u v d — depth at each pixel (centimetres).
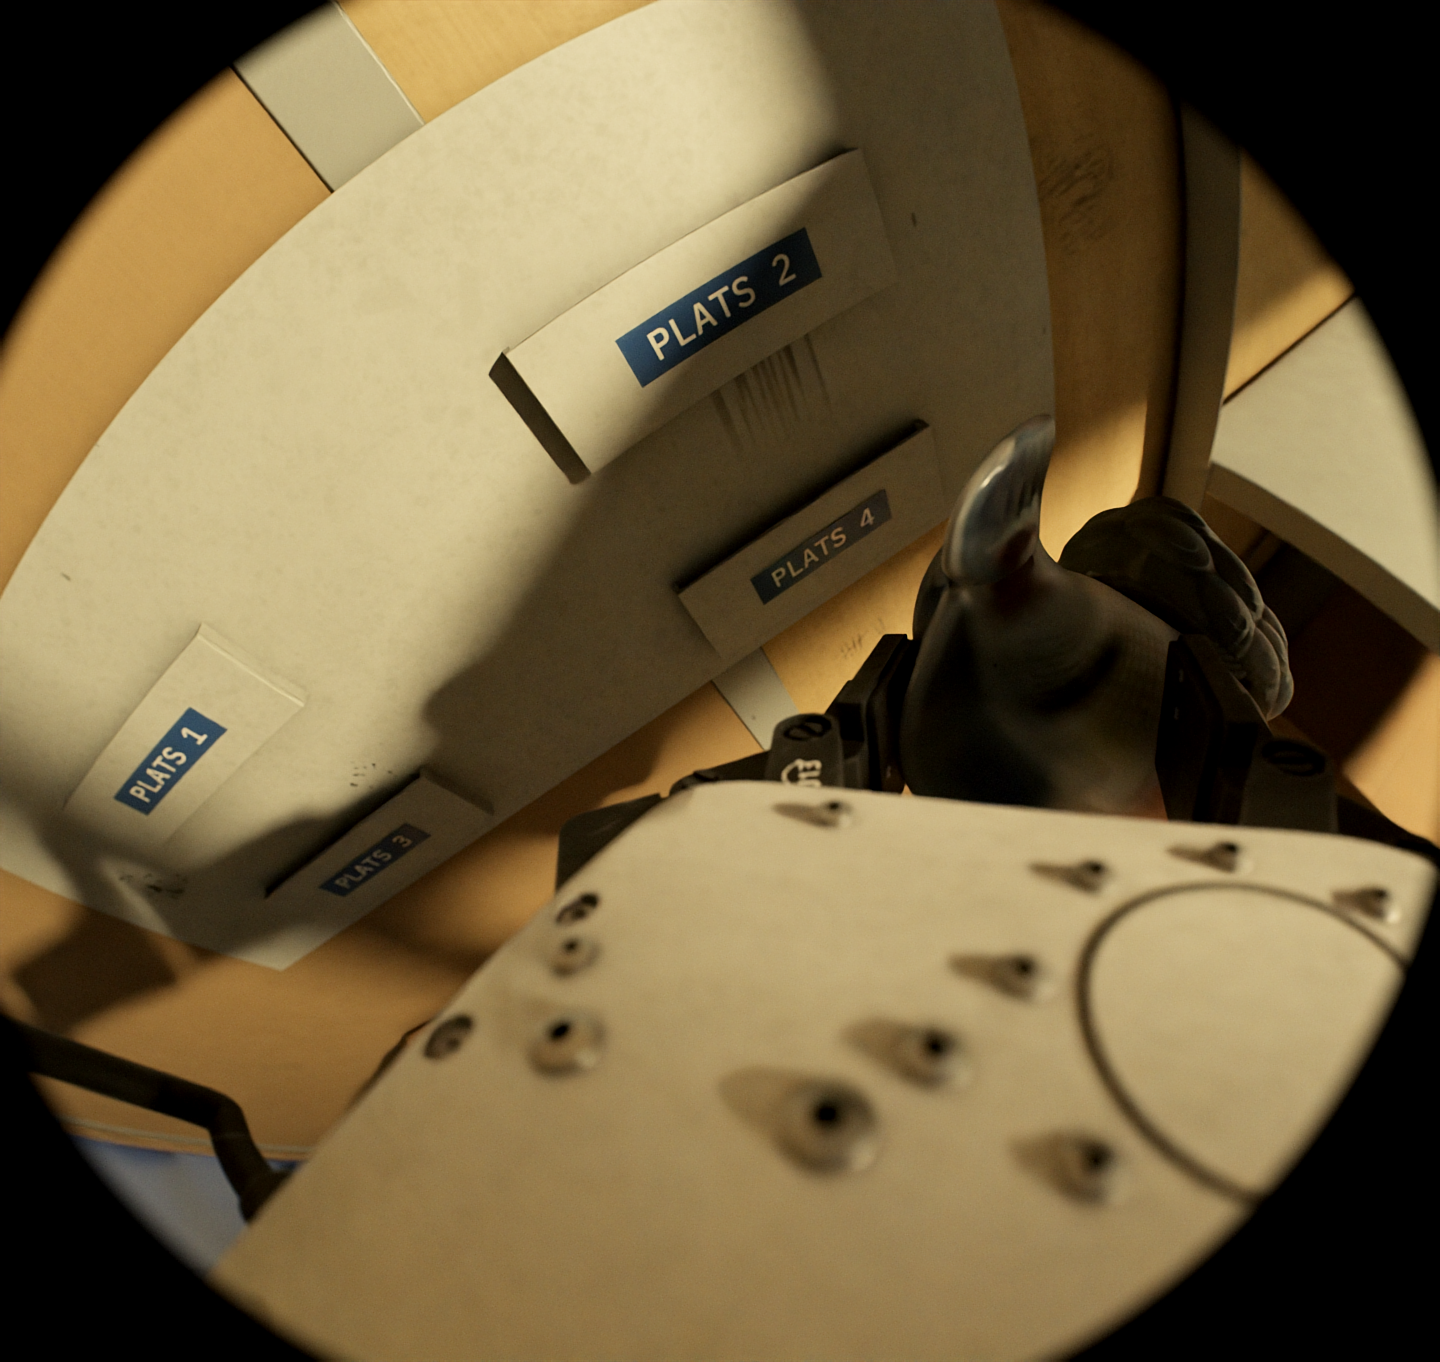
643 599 29.1
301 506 19.5
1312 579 62.8
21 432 12.9
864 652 40.7
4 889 23.4
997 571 9.8
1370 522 25.6
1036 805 11.4
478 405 20.0
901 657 11.6
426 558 23.1
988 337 25.8
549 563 25.7
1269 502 31.5
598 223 17.1
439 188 14.5
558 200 16.2
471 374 19.1
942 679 10.5
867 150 17.9
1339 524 27.0
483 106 13.2
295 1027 47.2
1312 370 33.2
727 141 16.4
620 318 18.9
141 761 21.8
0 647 16.1
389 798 31.3
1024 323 25.9
